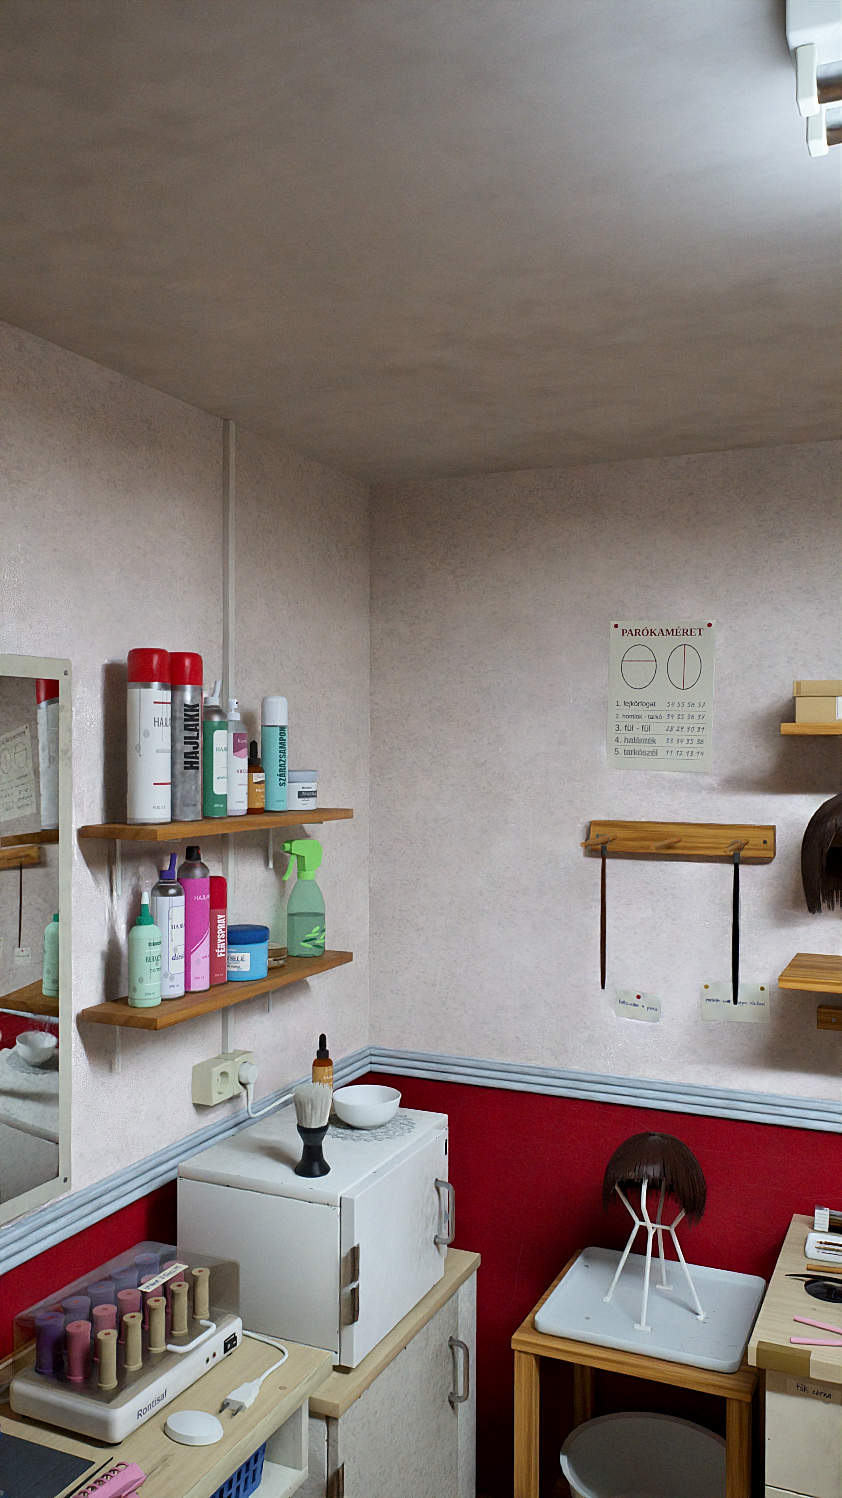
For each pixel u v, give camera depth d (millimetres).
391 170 1178
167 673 1760
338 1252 1725
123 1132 1850
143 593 1884
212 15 928
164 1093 1946
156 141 1123
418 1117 2075
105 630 1801
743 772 2282
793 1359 1711
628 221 1290
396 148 1134
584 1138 2420
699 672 2313
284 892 2288
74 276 1449
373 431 2161
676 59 985
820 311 1555
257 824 1919
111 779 1816
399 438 2209
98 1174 1797
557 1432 2450
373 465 2424
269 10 922
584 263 1403
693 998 2326
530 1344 2025
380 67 999
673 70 1002
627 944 2379
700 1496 2207
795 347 1696
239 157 1153
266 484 2216
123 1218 1852
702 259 1391
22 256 1390
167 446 1938
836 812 2012
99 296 1513
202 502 2029
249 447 2162
